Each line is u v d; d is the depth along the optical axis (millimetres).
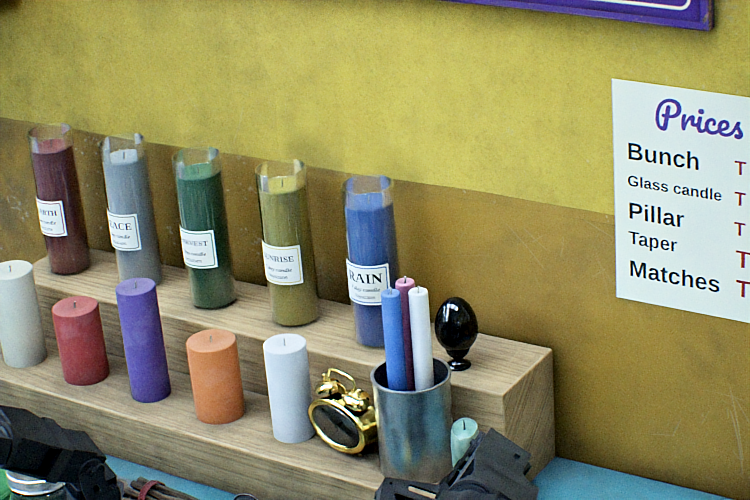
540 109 1847
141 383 2066
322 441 1961
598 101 1802
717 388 1862
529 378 1917
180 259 2252
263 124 2077
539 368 1935
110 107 2212
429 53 1899
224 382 1994
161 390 2076
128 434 2062
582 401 1974
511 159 1895
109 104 2211
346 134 2011
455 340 1896
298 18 1981
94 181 2285
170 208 2224
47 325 2257
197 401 2015
